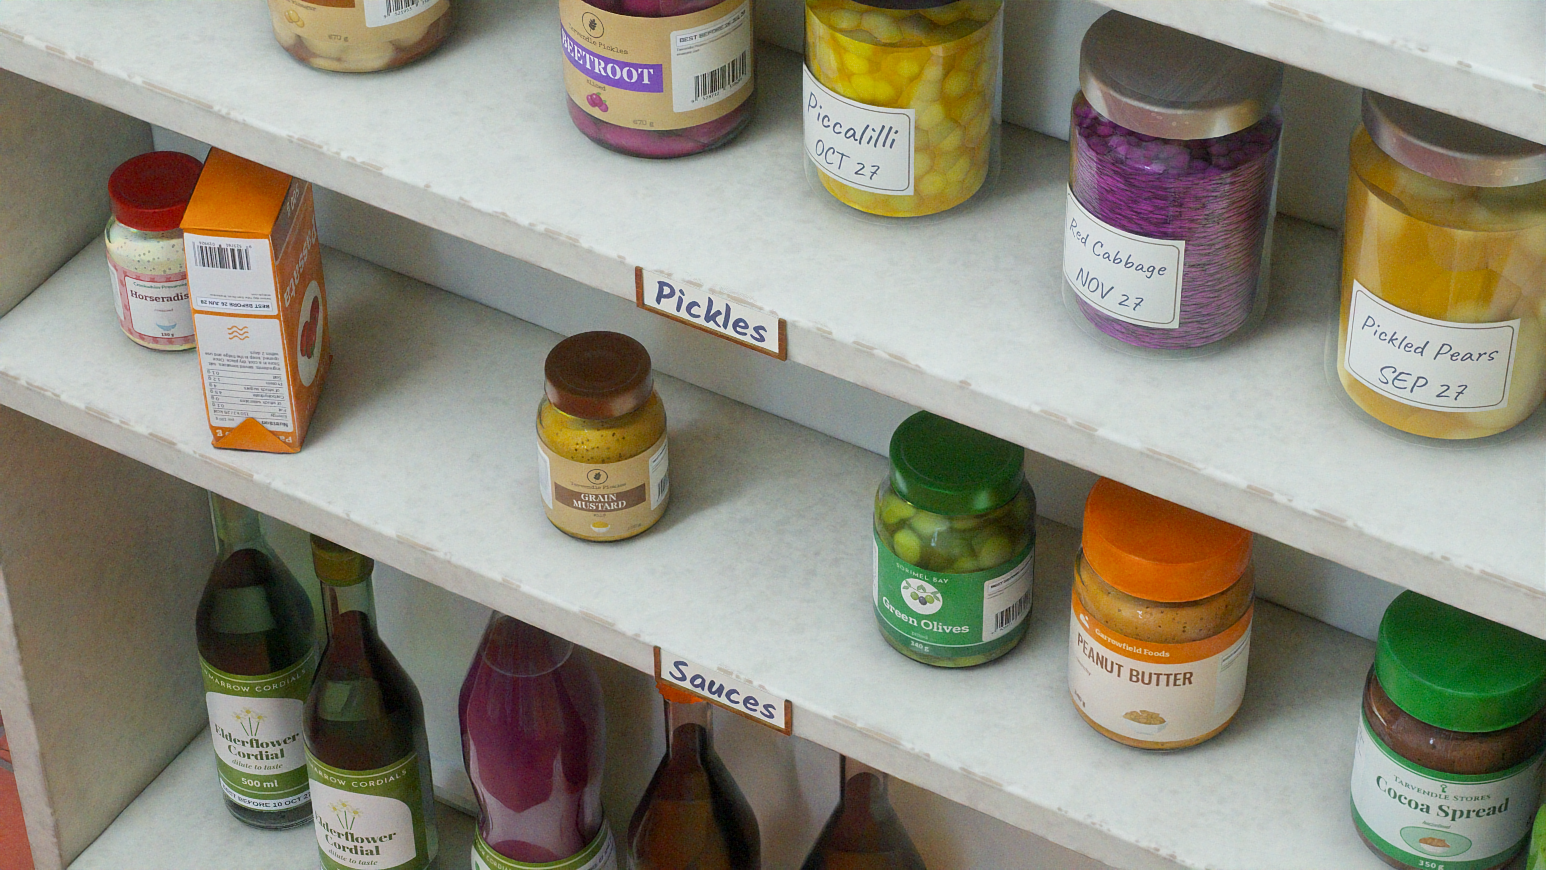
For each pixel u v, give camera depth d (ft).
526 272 5.942
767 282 4.920
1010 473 5.189
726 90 5.077
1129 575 5.038
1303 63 4.161
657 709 6.450
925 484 5.173
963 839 6.210
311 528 5.721
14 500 6.244
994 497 5.186
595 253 4.989
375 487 5.699
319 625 6.851
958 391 4.774
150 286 5.847
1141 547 5.036
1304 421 4.690
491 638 6.188
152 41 5.365
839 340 4.837
